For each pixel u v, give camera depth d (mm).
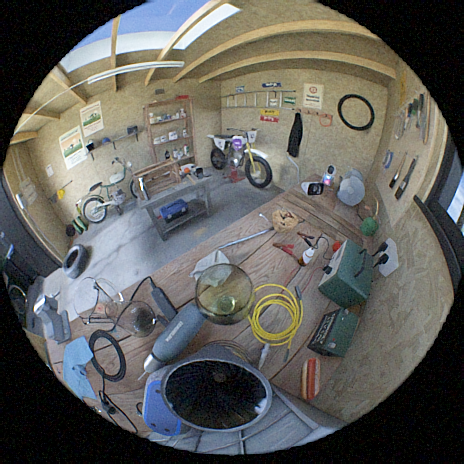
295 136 1649
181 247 1504
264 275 370
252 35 345
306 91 1149
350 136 1103
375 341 89
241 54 798
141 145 1957
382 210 463
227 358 88
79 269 950
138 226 1743
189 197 2297
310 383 100
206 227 1755
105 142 1271
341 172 1495
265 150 2403
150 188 1336
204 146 2969
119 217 1897
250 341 231
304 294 314
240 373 84
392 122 337
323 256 400
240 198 2270
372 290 253
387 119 448
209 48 625
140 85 1141
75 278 893
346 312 179
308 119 1445
